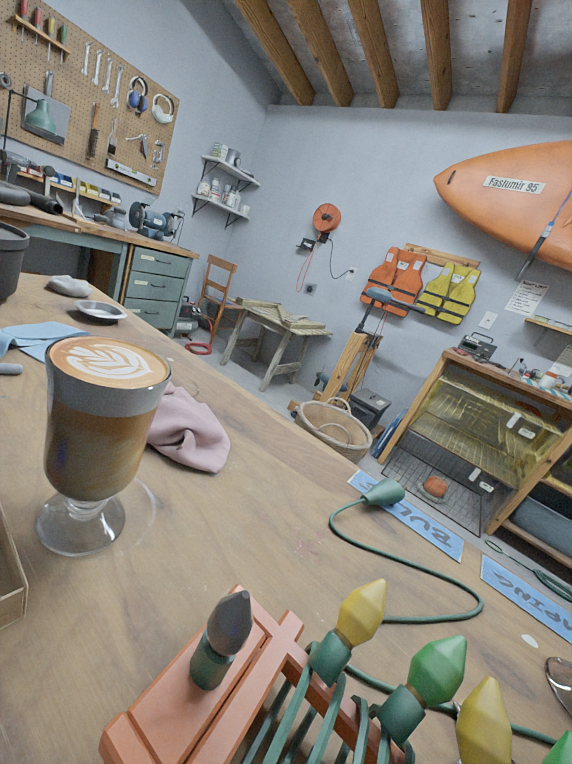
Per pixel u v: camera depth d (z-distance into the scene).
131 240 2.162
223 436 0.406
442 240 2.399
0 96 1.825
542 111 2.088
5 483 0.266
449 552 0.359
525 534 1.837
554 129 1.969
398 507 0.407
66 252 2.506
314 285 3.080
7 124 1.808
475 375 2.352
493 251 2.217
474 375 2.355
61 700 0.164
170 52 2.357
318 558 0.298
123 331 0.662
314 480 0.405
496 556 1.768
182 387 0.503
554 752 0.139
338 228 2.883
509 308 2.190
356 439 2.077
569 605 1.593
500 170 1.950
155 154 2.610
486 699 0.146
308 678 0.163
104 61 2.086
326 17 2.201
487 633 0.280
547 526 1.797
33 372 0.425
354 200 2.772
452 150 2.305
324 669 0.162
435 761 0.188
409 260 2.488
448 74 2.179
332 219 2.794
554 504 2.031
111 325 0.671
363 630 0.168
